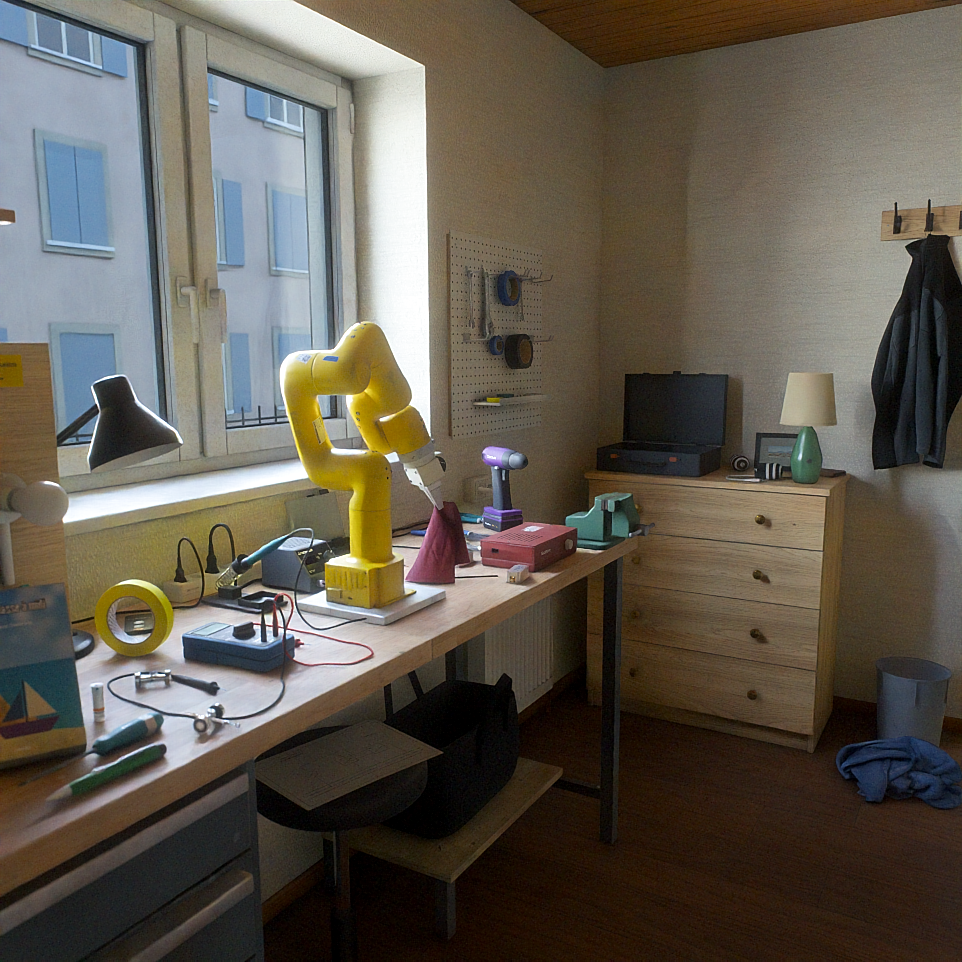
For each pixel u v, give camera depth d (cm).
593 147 341.8
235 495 188.4
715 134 327.3
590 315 351.4
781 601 293.8
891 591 318.0
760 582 296.5
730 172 326.4
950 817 256.2
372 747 164.9
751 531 295.7
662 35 309.3
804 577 288.9
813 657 291.0
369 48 227.2
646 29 303.5
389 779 153.0
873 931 206.1
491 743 226.0
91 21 181.6
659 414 345.3
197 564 184.5
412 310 254.6
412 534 232.5
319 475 165.2
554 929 207.4
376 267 258.9
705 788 274.0
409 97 245.2
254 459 231.5
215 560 178.9
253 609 163.1
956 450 301.1
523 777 246.2
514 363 286.1
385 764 158.0
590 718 326.9
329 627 152.4
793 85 311.4
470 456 278.3
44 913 92.8
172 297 202.1
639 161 343.3
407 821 212.8
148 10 190.9
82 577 161.1
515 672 295.4
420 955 198.7
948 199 292.1
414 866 205.5
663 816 257.6
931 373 291.2
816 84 307.6
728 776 281.7
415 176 247.8
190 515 181.9
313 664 135.3
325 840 219.5
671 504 308.8
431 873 203.1
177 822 103.3
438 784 208.5
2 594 109.1
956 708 312.4
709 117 327.5
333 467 163.7
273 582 180.3
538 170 303.7
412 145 246.9
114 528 166.2
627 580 321.4
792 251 319.2
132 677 131.2
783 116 314.5
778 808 261.8
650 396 346.5
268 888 211.2
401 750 163.7
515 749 240.8
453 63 253.4
